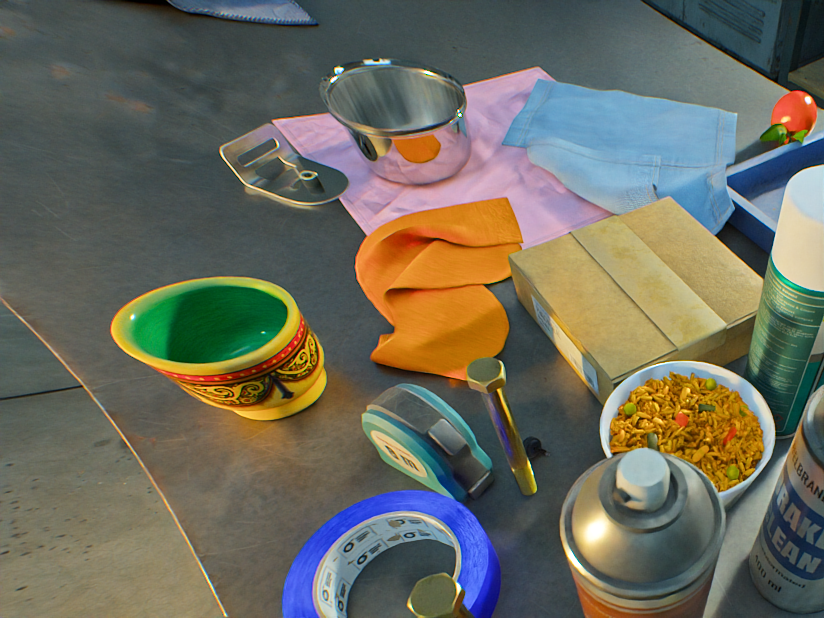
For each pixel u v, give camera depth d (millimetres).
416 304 504
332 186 593
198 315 420
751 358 401
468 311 503
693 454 369
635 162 643
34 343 1565
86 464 1388
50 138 581
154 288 501
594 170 619
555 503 406
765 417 386
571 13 851
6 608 1220
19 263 500
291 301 406
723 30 2516
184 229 543
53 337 465
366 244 548
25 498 1340
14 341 1563
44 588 1238
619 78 760
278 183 589
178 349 414
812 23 2422
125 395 440
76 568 1258
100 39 667
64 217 533
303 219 566
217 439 423
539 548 386
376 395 452
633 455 191
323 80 580
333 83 588
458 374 457
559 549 387
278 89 679
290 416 438
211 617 1203
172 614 1206
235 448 420
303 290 513
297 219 566
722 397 400
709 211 571
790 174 642
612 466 206
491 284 530
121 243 525
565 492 411
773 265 336
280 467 413
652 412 388
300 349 406
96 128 599
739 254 572
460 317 498
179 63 673
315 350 423
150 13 707
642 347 427
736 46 2504
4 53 628
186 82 659
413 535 381
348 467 415
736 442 378
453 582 237
